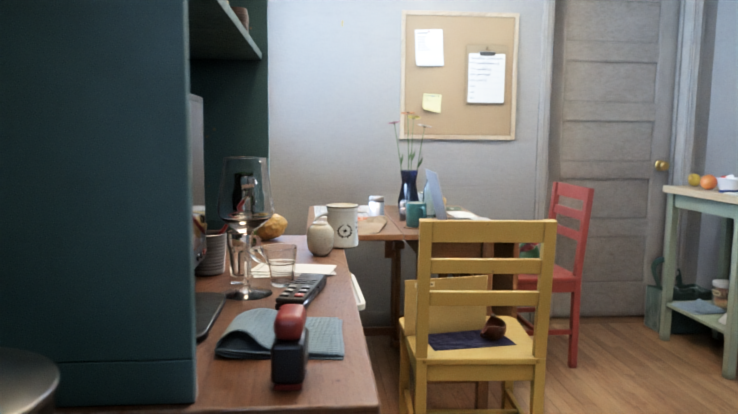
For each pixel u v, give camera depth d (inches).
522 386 105.20
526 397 100.80
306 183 131.20
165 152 21.56
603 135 140.35
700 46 134.15
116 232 21.76
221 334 30.69
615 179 141.60
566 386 105.38
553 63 136.89
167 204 21.79
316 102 129.25
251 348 27.82
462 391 102.92
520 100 132.95
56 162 21.29
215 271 43.16
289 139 129.73
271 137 129.36
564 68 137.26
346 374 25.74
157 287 22.13
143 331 22.28
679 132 138.67
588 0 136.20
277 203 131.20
